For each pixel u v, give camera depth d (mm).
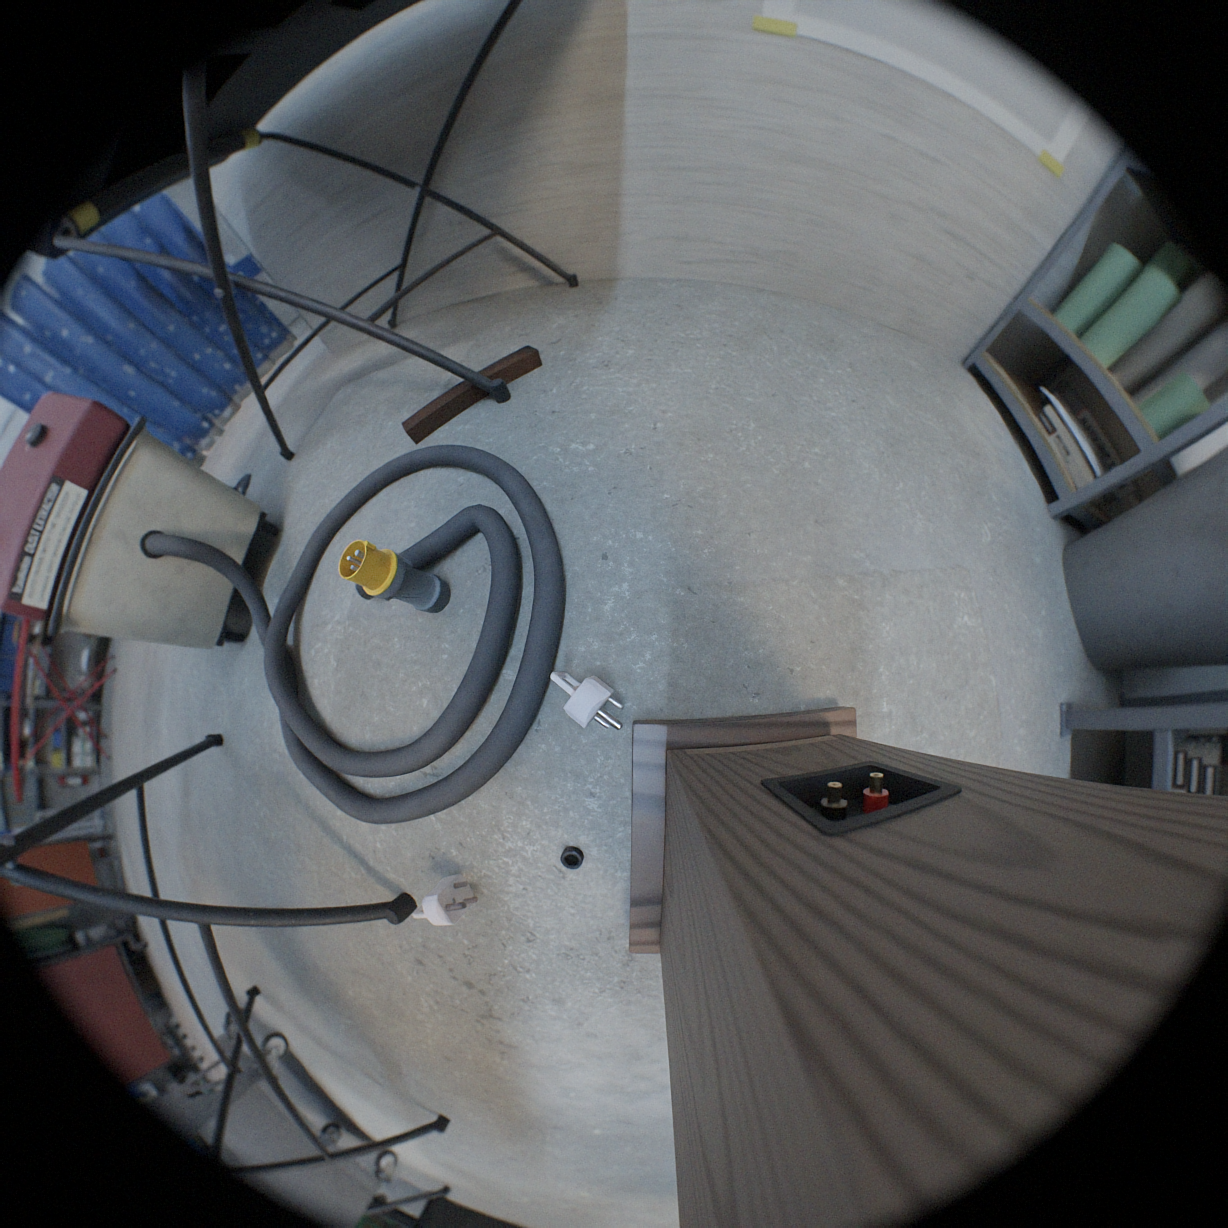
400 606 363
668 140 222
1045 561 292
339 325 661
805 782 145
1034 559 297
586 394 449
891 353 485
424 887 253
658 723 275
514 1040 165
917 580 316
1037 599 276
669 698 308
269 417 373
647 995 196
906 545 332
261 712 334
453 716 282
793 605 324
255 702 340
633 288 600
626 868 257
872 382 441
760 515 359
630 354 481
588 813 279
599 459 402
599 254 563
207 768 301
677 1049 64
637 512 372
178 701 360
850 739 214
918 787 100
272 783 295
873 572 326
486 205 384
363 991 176
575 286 630
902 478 365
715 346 479
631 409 429
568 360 489
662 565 349
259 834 264
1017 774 63
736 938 51
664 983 138
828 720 257
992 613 286
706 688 307
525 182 334
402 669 338
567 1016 186
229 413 429
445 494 410
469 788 263
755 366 454
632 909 218
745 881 68
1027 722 225
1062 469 255
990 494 346
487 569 366
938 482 360
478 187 326
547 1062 148
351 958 201
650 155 266
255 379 270
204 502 243
